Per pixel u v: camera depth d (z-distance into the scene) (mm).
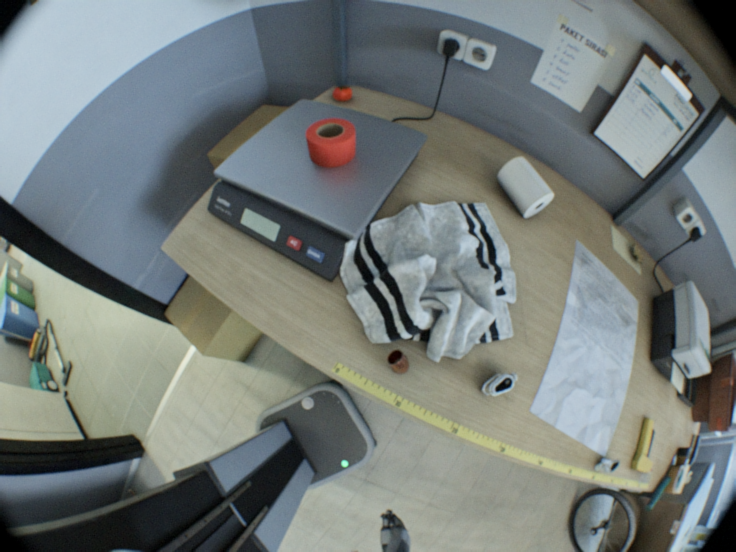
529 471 931
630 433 260
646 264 427
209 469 326
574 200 490
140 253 668
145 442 939
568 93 335
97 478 512
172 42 345
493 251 408
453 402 326
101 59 196
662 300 335
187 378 1129
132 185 525
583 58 235
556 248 429
